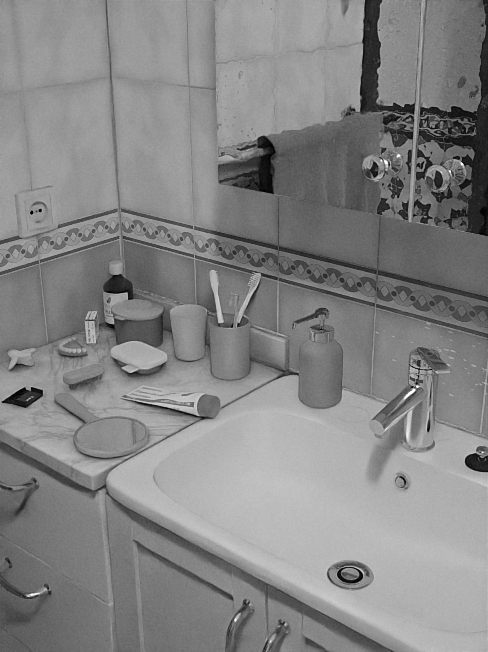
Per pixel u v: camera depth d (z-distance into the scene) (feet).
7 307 5.283
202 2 4.800
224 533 3.726
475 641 3.123
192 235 5.403
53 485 4.485
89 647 4.757
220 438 4.620
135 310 5.419
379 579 4.141
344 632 3.387
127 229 5.783
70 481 4.365
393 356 4.681
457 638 3.138
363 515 4.524
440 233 4.272
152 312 5.419
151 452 4.341
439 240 4.288
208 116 5.024
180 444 4.417
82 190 5.501
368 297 4.672
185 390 4.959
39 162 5.202
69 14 5.105
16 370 5.219
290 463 4.777
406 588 4.079
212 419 4.645
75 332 5.749
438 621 3.865
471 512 4.141
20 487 4.533
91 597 4.578
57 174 5.324
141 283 5.857
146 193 5.558
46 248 5.399
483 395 4.392
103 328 5.799
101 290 5.832
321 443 4.643
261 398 4.861
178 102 5.143
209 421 4.625
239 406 4.777
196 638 4.106
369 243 4.563
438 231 4.276
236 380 5.070
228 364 5.032
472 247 4.183
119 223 5.810
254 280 5.086
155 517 3.910
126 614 4.400
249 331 5.043
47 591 4.837
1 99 4.901
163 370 5.201
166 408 4.763
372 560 4.270
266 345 5.193
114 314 5.448
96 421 4.567
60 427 4.580
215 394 4.910
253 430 4.764
